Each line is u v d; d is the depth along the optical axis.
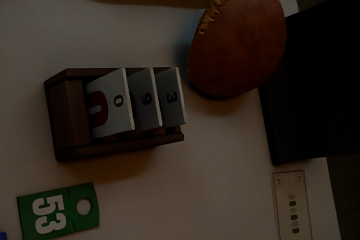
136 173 0.387
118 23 0.399
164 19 0.435
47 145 0.339
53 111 0.335
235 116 0.479
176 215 0.409
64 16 0.365
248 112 0.494
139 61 0.407
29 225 0.320
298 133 0.528
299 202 0.528
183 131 0.429
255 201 0.480
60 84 0.323
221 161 0.456
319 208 0.553
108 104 0.308
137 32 0.411
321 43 0.494
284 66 0.530
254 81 0.438
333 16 0.480
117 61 0.392
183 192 0.418
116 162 0.376
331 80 0.489
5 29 0.332
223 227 0.444
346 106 0.479
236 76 0.419
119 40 0.397
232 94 0.445
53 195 0.334
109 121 0.309
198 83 0.428
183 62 0.442
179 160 0.420
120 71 0.293
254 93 0.506
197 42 0.406
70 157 0.324
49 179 0.336
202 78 0.420
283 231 0.502
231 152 0.467
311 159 0.558
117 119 0.301
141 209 0.385
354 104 0.472
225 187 0.454
